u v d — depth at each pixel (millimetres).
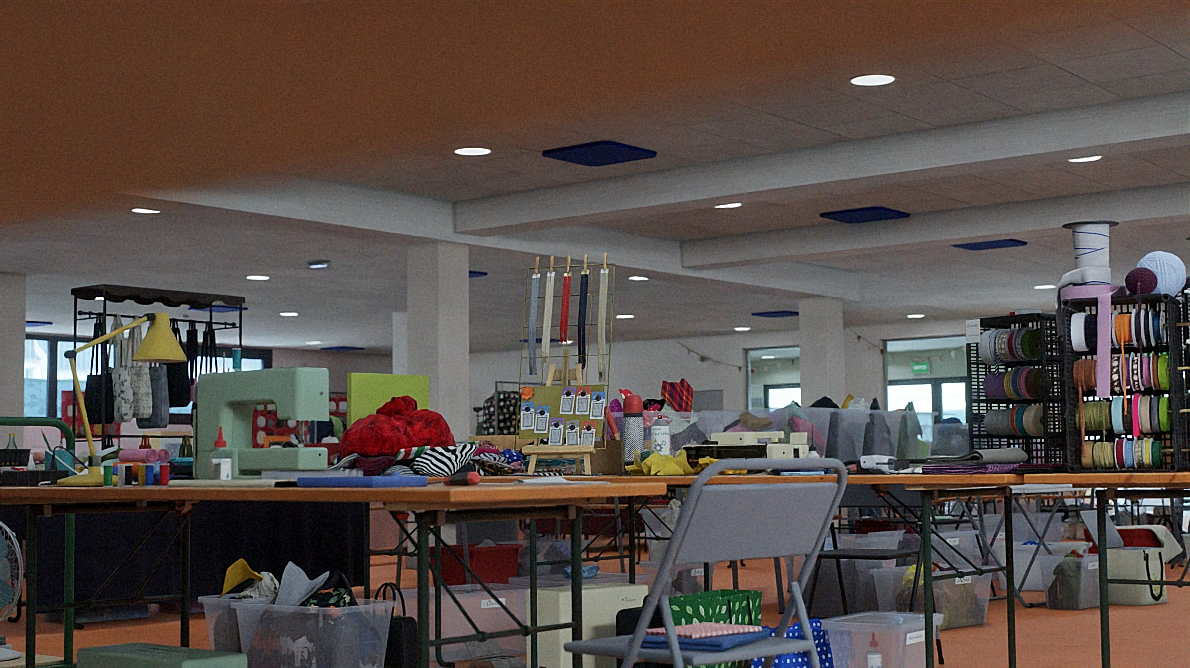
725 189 11042
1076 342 4609
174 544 8422
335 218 11675
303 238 14615
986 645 6890
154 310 21081
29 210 413
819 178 10573
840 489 3129
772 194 11012
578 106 301
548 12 238
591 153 10636
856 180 10495
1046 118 9596
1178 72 8651
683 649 2982
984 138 9844
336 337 25817
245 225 13787
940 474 4738
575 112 306
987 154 9826
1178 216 12188
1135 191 12340
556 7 235
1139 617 7978
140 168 357
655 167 11317
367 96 291
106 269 16695
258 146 334
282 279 17779
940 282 18825
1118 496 4633
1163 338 4539
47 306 20399
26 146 331
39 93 284
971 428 5191
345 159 350
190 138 325
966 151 9916
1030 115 9662
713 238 14822
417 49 258
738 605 5622
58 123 309
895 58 267
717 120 9783
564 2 233
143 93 286
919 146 10123
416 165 11135
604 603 5985
